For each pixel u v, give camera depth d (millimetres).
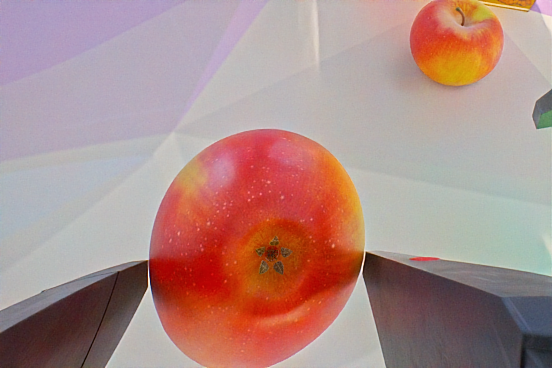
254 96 291
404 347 94
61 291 88
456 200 267
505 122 322
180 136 259
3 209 217
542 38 408
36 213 216
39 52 281
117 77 279
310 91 304
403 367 94
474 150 297
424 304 83
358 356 199
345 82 317
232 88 292
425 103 319
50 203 220
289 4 367
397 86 325
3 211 216
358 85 318
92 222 216
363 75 326
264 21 345
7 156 233
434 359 78
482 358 61
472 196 271
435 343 77
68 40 292
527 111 335
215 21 334
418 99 320
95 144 244
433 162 283
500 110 330
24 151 236
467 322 65
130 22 315
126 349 188
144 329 192
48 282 200
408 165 278
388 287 109
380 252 130
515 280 69
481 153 297
